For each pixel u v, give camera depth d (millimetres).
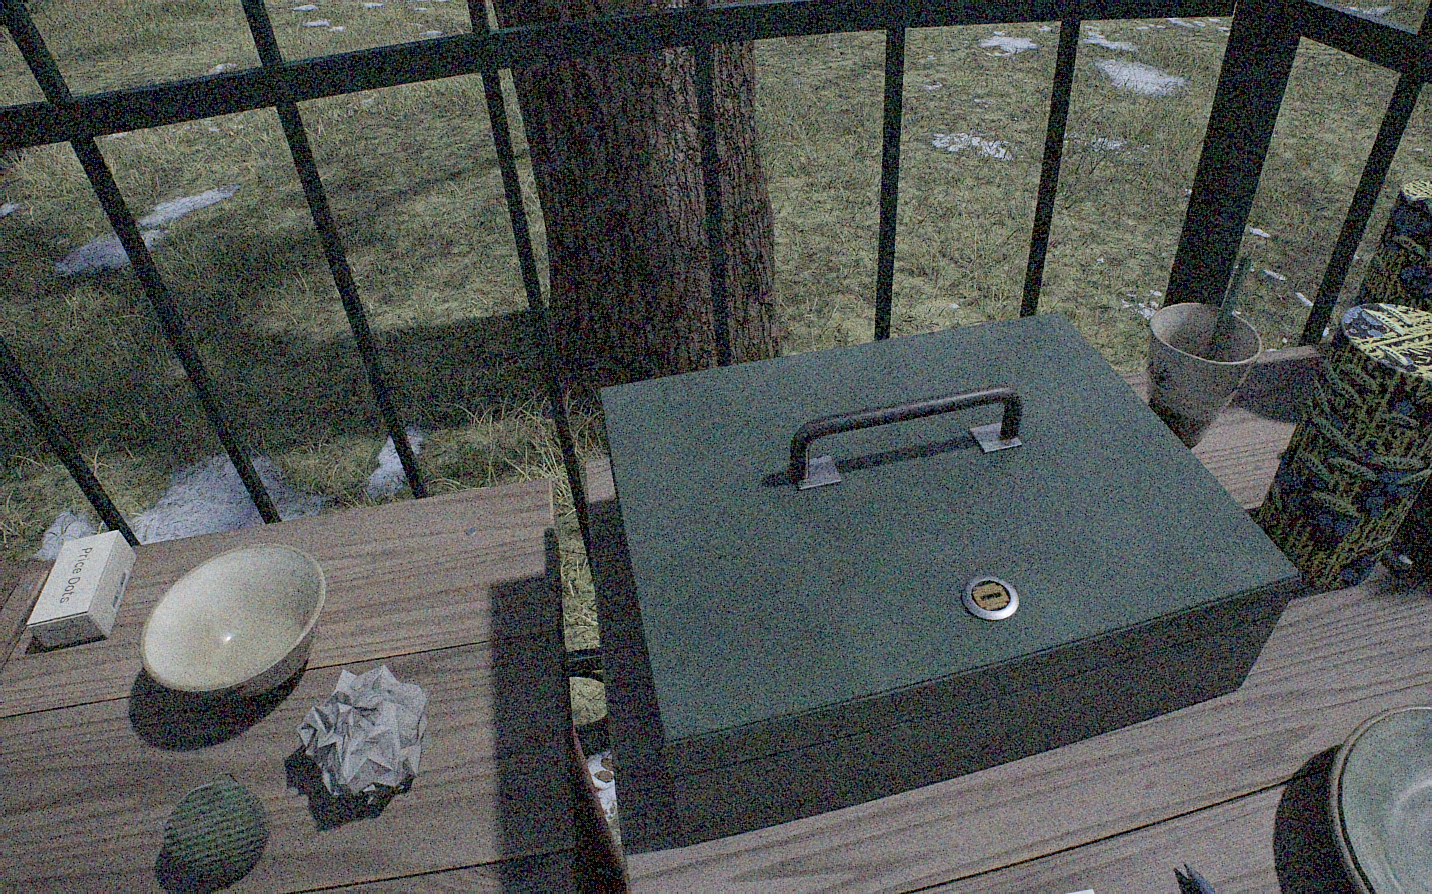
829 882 370
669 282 1959
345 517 653
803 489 432
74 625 548
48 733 505
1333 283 800
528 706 518
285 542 634
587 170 1812
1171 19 5169
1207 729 415
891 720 356
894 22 782
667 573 394
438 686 530
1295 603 472
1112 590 373
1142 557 386
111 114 686
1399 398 395
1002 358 512
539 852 446
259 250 3021
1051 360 509
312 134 4036
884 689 341
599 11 1595
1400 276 558
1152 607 364
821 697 340
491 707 517
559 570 628
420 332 2499
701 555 401
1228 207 932
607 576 517
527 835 453
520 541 626
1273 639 454
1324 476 445
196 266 2857
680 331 2020
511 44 728
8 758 492
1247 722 416
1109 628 357
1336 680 430
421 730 482
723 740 335
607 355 2084
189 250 3058
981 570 386
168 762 488
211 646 531
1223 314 555
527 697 523
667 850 385
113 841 449
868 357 518
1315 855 360
